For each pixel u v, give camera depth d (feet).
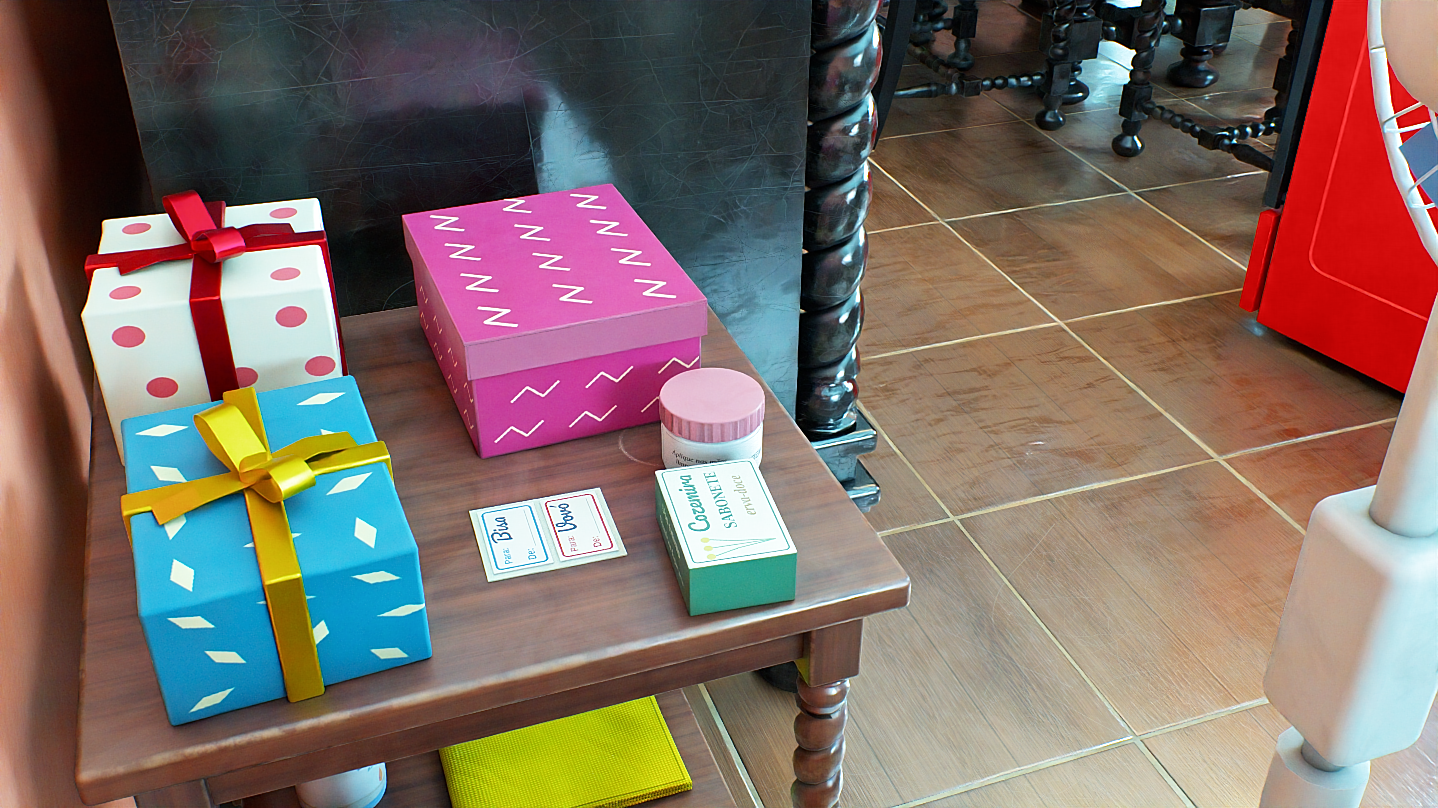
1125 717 5.046
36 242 3.244
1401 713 2.325
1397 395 6.943
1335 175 6.768
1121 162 9.495
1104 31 10.322
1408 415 2.118
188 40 3.175
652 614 2.455
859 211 4.037
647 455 2.877
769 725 5.002
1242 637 5.415
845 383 4.402
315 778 2.418
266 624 2.178
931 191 9.062
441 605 2.472
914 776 4.801
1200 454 6.489
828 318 4.225
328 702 2.267
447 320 2.840
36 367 2.947
